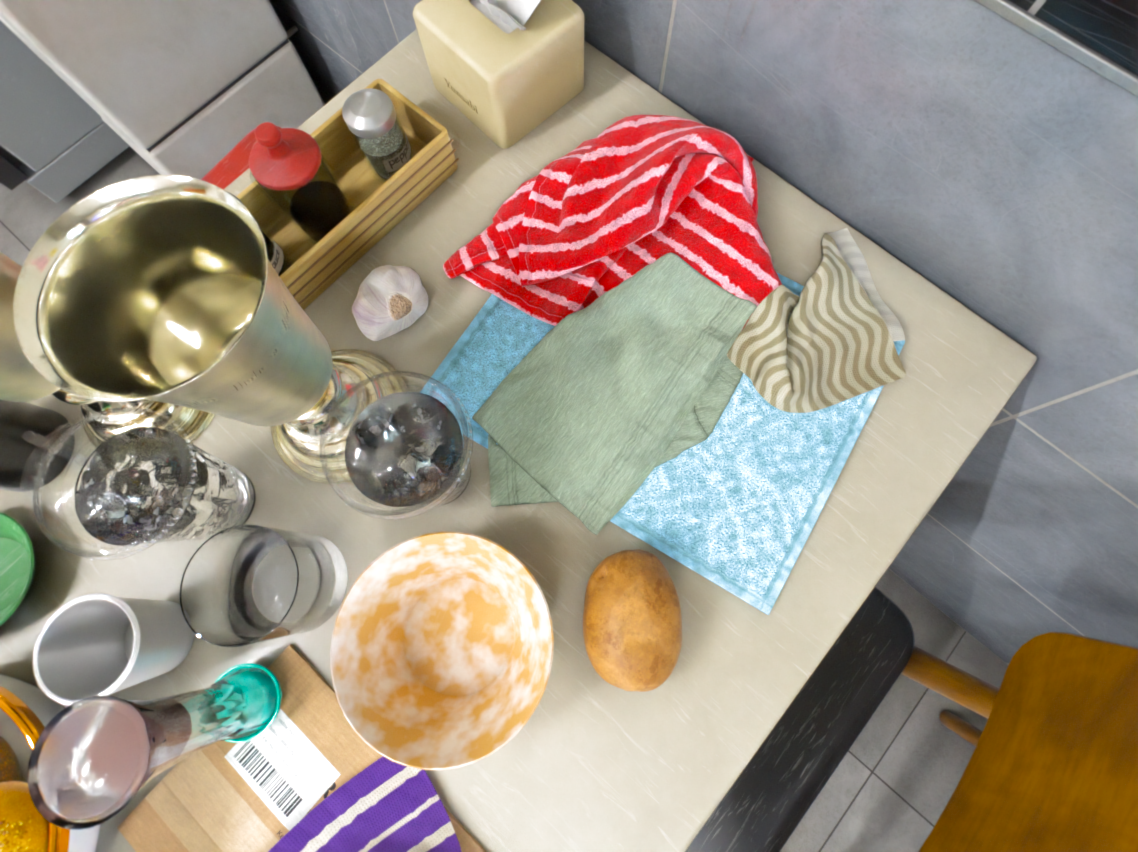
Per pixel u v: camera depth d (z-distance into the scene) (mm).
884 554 488
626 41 598
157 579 483
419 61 623
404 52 626
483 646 465
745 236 522
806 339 518
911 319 544
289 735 449
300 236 562
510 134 577
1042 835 467
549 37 522
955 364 532
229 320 399
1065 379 539
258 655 468
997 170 438
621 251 531
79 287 307
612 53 624
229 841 430
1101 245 427
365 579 424
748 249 522
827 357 521
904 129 464
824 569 485
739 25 495
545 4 530
